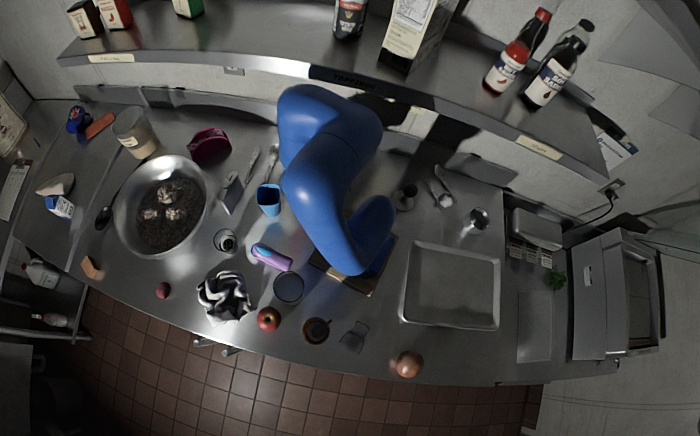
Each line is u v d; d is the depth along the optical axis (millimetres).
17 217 614
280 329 671
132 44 379
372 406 1389
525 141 430
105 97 817
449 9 342
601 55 372
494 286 787
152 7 437
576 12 321
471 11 423
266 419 1283
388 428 1347
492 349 719
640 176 620
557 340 874
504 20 414
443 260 797
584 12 310
